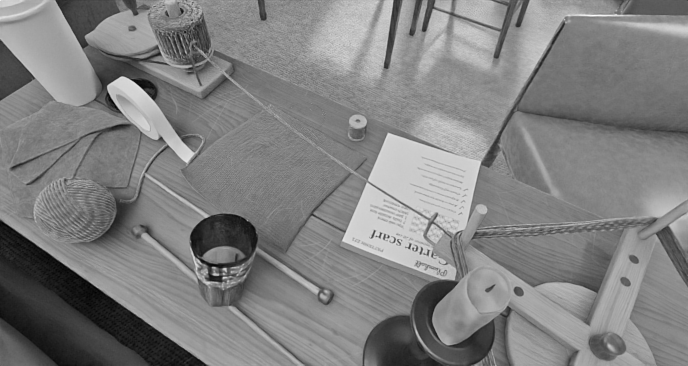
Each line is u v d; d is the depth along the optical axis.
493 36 2.040
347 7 2.138
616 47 0.877
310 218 0.495
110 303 1.155
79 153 0.516
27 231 0.467
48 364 0.435
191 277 0.434
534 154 1.023
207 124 0.580
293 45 1.919
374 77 1.806
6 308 0.663
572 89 0.963
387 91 1.754
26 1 0.457
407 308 0.434
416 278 0.455
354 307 0.432
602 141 0.971
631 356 0.371
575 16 0.867
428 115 1.676
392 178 0.536
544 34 2.071
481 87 1.798
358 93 1.737
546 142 1.010
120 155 0.534
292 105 0.612
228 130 0.575
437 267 0.462
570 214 0.516
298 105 0.612
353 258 0.466
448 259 0.425
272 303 0.430
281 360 0.397
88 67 0.573
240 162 0.537
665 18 0.878
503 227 0.422
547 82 0.981
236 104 0.608
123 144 0.543
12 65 0.629
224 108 0.601
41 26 0.483
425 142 0.579
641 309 0.445
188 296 0.431
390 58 1.800
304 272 0.453
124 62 0.654
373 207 0.508
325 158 0.548
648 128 1.014
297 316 0.423
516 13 2.179
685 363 0.412
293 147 0.557
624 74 0.905
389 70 1.840
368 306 0.433
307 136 0.571
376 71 1.832
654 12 1.530
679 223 0.830
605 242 0.493
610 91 0.938
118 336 1.103
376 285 0.447
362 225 0.491
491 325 0.253
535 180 1.006
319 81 1.773
